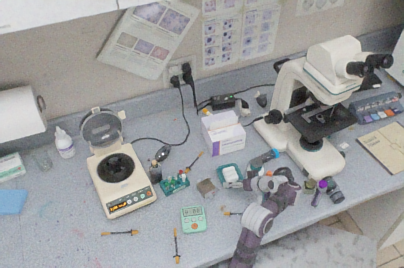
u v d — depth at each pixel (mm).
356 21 1528
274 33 1396
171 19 1162
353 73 898
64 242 1080
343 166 1211
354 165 1259
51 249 1066
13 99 1045
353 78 934
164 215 1137
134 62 1222
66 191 1197
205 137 1316
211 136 1246
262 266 1142
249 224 774
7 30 690
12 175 1223
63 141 1233
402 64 1460
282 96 1234
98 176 1134
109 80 1259
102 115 1327
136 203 1109
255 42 1392
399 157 1271
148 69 1264
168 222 1121
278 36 1418
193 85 1304
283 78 1192
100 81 1247
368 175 1231
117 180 1133
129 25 1121
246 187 999
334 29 1511
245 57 1425
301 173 1238
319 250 1175
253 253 789
